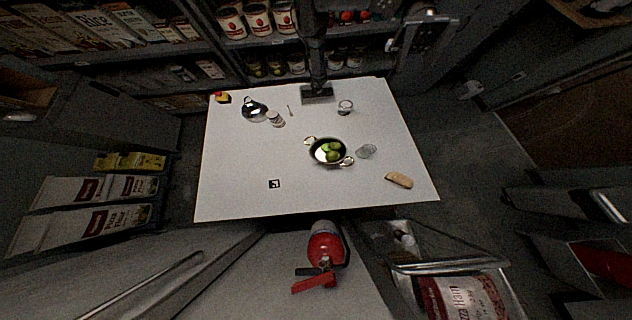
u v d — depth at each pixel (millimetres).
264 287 474
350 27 991
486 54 1619
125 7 813
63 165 1132
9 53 1001
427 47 322
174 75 1306
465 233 1303
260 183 658
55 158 1103
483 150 1571
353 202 611
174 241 851
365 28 980
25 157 990
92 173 1269
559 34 1152
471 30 1053
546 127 1634
